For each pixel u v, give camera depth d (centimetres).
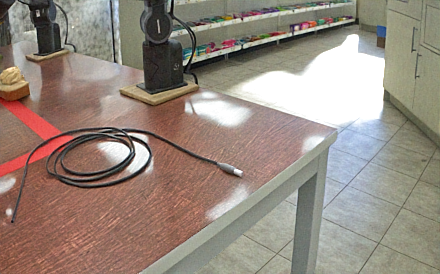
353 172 205.3
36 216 44.6
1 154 59.5
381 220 166.6
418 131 252.1
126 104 79.1
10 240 40.1
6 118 74.3
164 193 49.8
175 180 52.7
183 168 55.6
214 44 377.5
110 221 44.4
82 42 186.2
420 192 184.8
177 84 85.6
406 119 271.3
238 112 74.2
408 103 258.2
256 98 309.2
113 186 51.2
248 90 326.7
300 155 58.6
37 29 120.1
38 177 53.0
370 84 345.2
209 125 68.9
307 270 74.3
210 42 377.9
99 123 70.5
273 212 175.6
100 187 51.0
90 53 191.3
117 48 202.8
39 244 40.0
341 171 206.6
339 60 421.4
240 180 52.6
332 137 65.9
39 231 42.0
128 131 67.1
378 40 492.2
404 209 172.8
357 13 653.8
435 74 218.7
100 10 189.1
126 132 66.7
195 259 45.3
